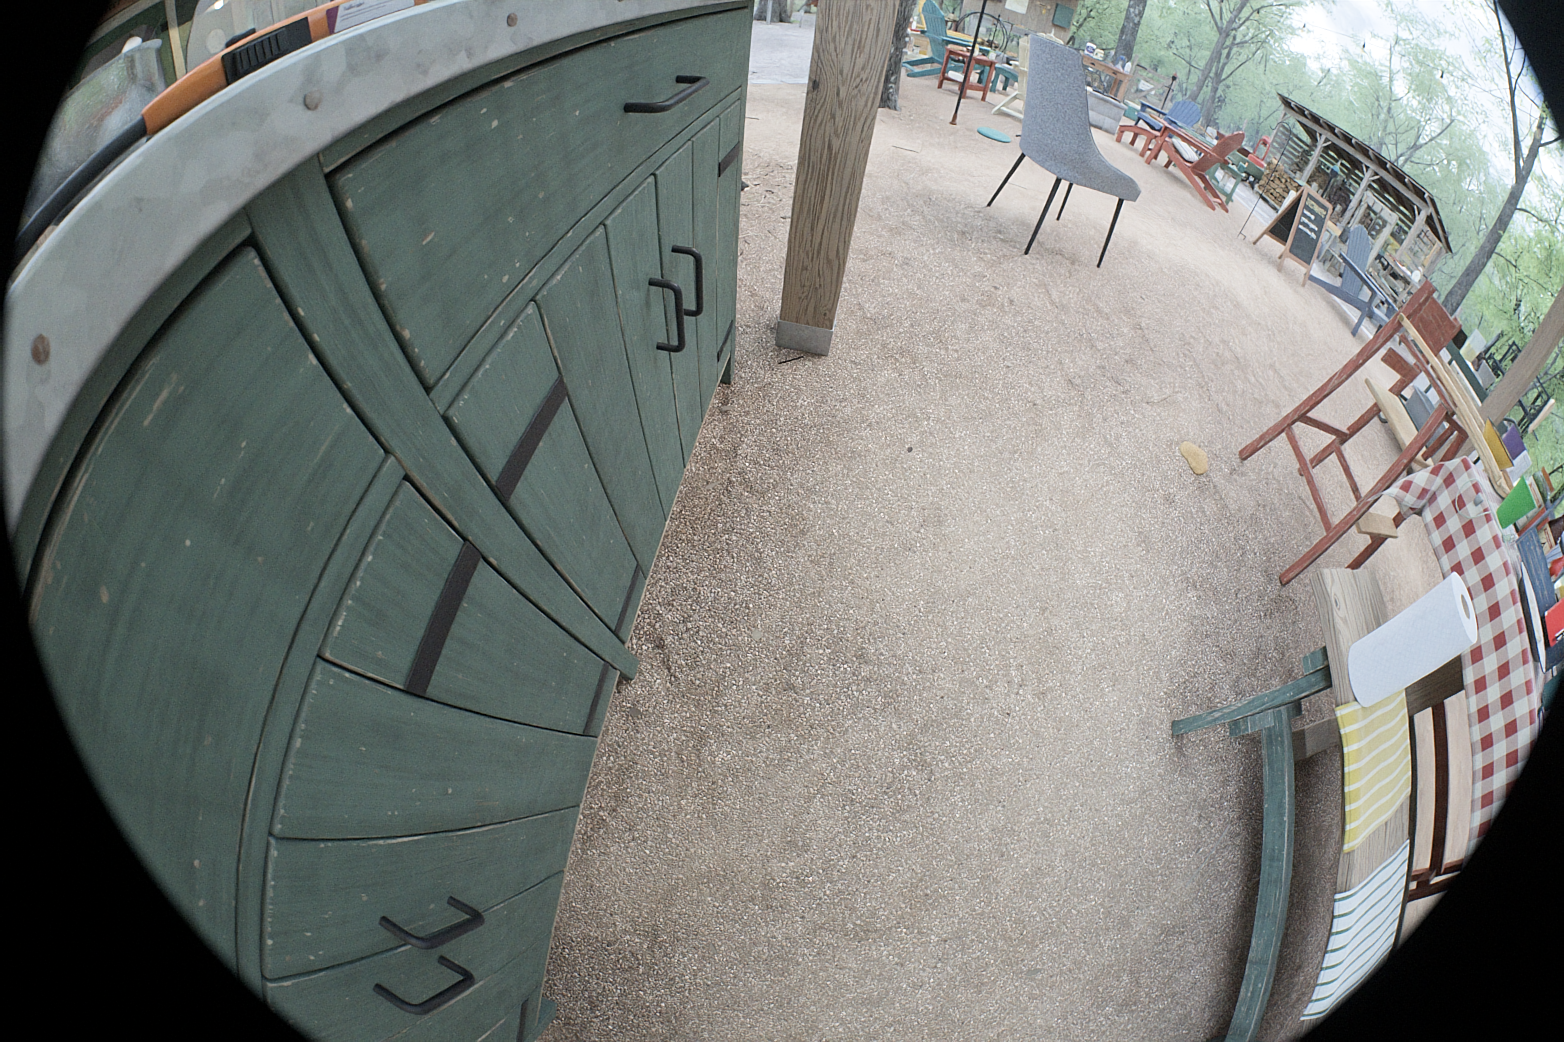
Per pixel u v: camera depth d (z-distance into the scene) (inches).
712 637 31.74
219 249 2.97
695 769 25.50
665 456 28.90
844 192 37.34
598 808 22.54
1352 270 97.11
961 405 49.07
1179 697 29.63
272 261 4.01
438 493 9.25
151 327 2.04
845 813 24.46
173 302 2.36
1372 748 9.90
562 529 16.31
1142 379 56.77
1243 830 19.67
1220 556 39.43
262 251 3.80
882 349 53.12
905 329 55.92
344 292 5.68
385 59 4.09
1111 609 35.38
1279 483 47.58
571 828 17.73
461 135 7.29
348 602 6.26
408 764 7.25
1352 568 34.50
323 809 4.07
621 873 19.78
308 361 5.10
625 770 24.65
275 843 2.43
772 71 144.85
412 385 7.97
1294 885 12.93
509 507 12.66
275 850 2.32
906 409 47.80
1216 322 73.27
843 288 59.70
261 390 4.18
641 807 23.17
